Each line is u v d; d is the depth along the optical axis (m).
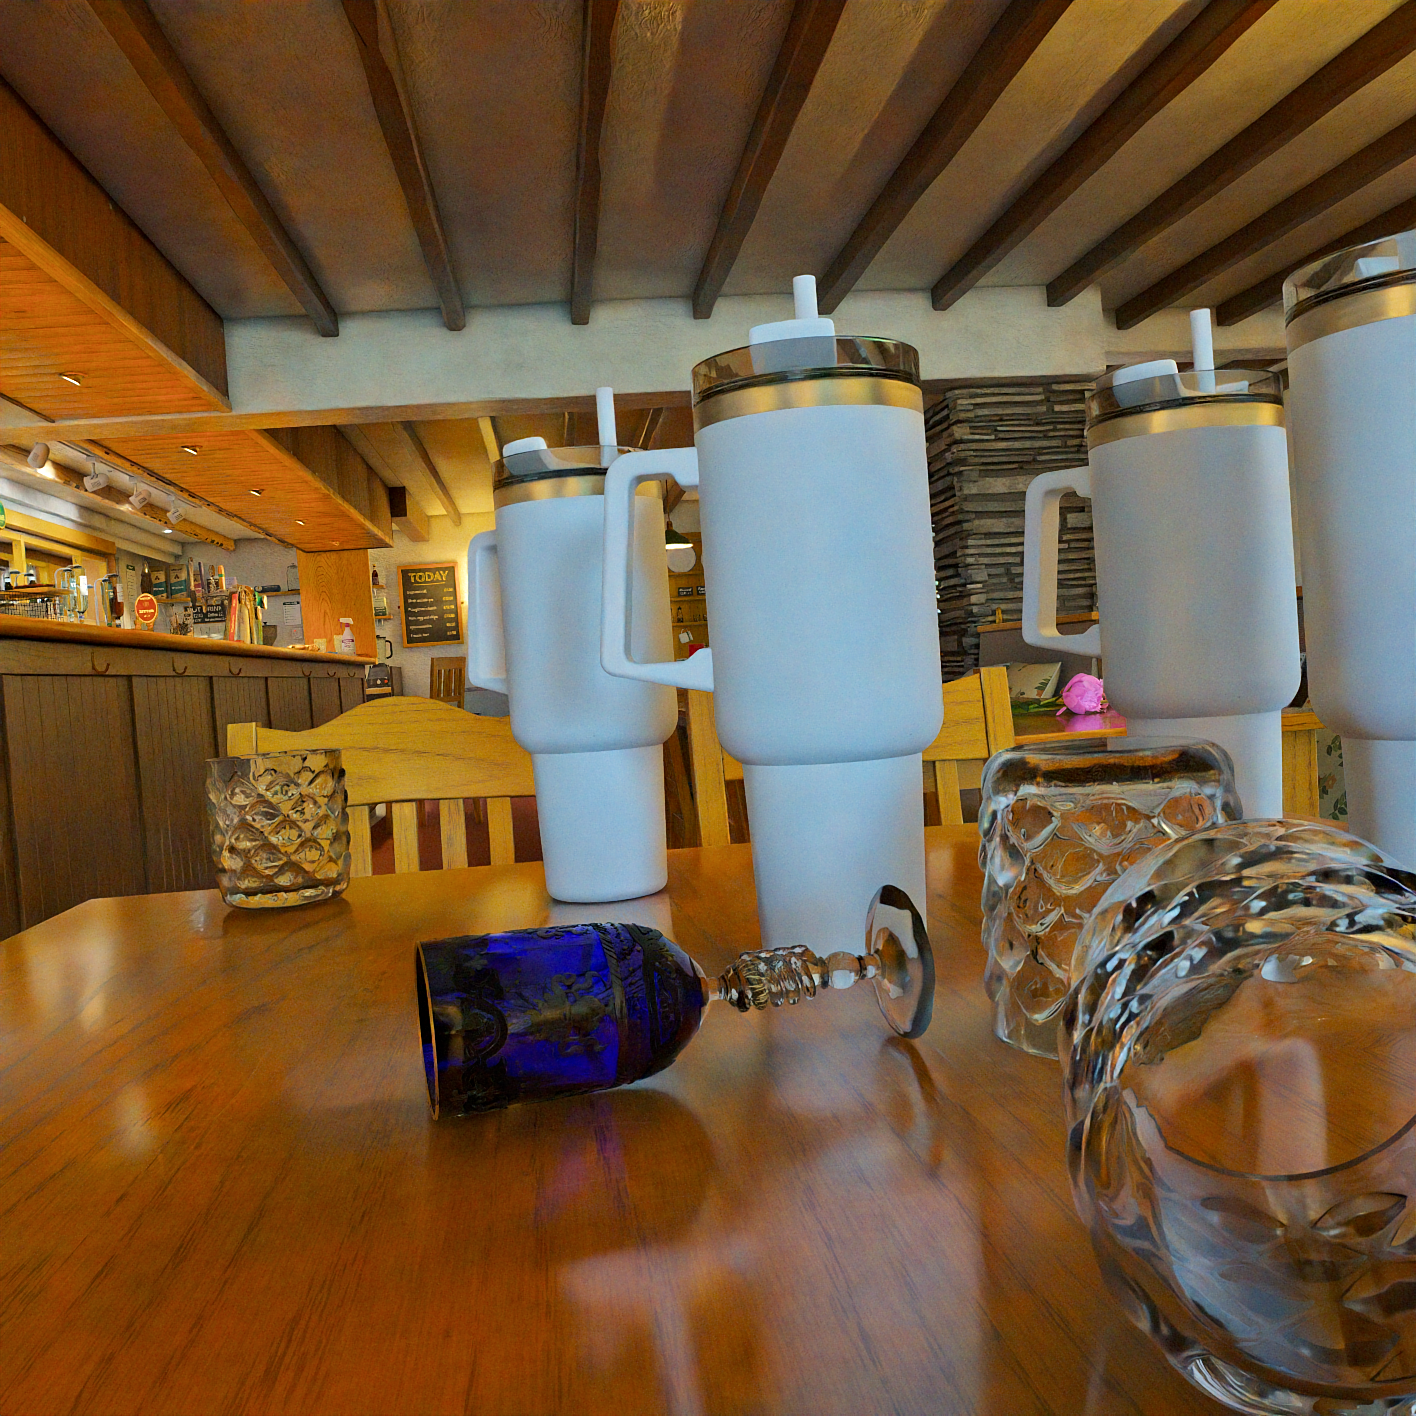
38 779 3.319
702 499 0.526
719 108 3.110
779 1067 0.397
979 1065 0.384
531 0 2.535
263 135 3.057
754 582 0.501
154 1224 0.307
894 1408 0.210
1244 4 2.591
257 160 3.197
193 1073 0.433
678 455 0.529
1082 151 3.414
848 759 0.502
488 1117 0.370
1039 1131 0.328
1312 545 0.443
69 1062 0.456
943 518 5.335
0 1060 0.464
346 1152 0.348
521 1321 0.249
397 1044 0.453
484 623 0.778
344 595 9.236
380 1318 0.253
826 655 0.493
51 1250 0.295
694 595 11.124
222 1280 0.274
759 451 0.496
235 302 4.332
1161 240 4.389
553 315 4.652
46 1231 0.306
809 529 0.491
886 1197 0.295
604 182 3.530
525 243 3.984
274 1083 0.416
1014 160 3.577
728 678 0.516
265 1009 0.517
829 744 0.496
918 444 0.513
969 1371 0.219
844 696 0.493
